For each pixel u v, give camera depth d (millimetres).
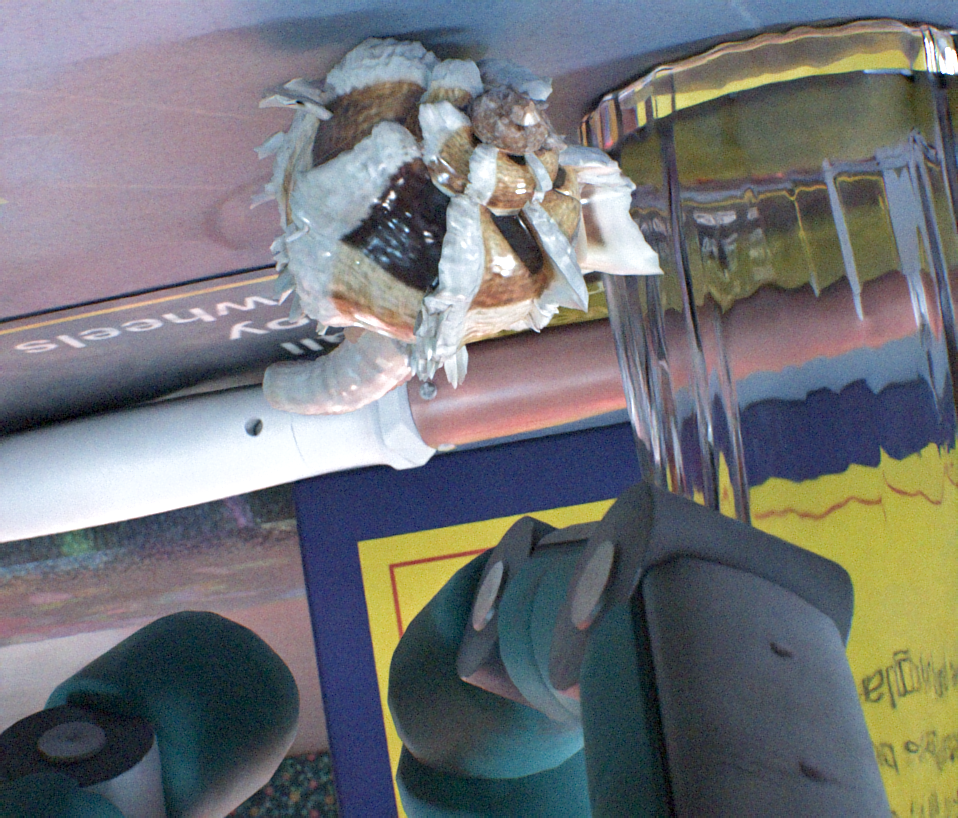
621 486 771
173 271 506
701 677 157
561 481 774
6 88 379
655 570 172
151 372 595
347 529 780
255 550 943
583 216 400
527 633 197
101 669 231
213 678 233
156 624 240
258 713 235
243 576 1009
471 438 595
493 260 364
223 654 235
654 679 160
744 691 156
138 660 232
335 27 376
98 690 228
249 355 593
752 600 168
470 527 775
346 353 409
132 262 494
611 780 156
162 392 620
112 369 585
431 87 369
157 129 411
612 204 402
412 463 599
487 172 358
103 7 351
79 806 213
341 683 771
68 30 358
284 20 369
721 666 158
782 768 148
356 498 781
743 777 146
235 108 407
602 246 401
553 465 775
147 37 367
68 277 497
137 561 939
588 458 774
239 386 616
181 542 932
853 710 162
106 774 217
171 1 353
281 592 1084
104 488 615
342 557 779
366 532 779
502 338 591
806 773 149
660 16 394
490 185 360
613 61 413
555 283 370
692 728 152
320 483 784
